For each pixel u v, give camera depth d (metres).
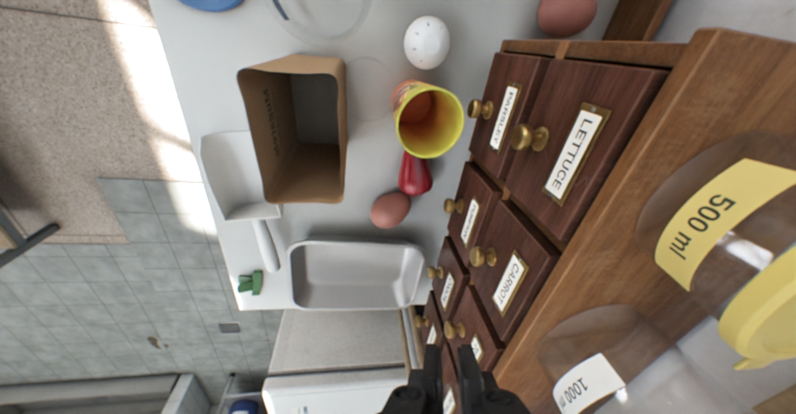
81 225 1.391
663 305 0.258
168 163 1.280
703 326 0.299
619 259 0.210
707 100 0.145
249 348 2.128
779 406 0.230
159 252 1.537
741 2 0.277
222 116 0.390
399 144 0.448
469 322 0.357
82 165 1.234
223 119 0.392
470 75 0.404
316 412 1.032
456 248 0.434
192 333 1.945
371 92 0.399
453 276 0.414
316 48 0.360
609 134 0.171
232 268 0.544
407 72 0.391
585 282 0.220
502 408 0.080
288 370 0.977
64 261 1.487
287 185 0.308
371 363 1.033
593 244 0.196
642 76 0.153
